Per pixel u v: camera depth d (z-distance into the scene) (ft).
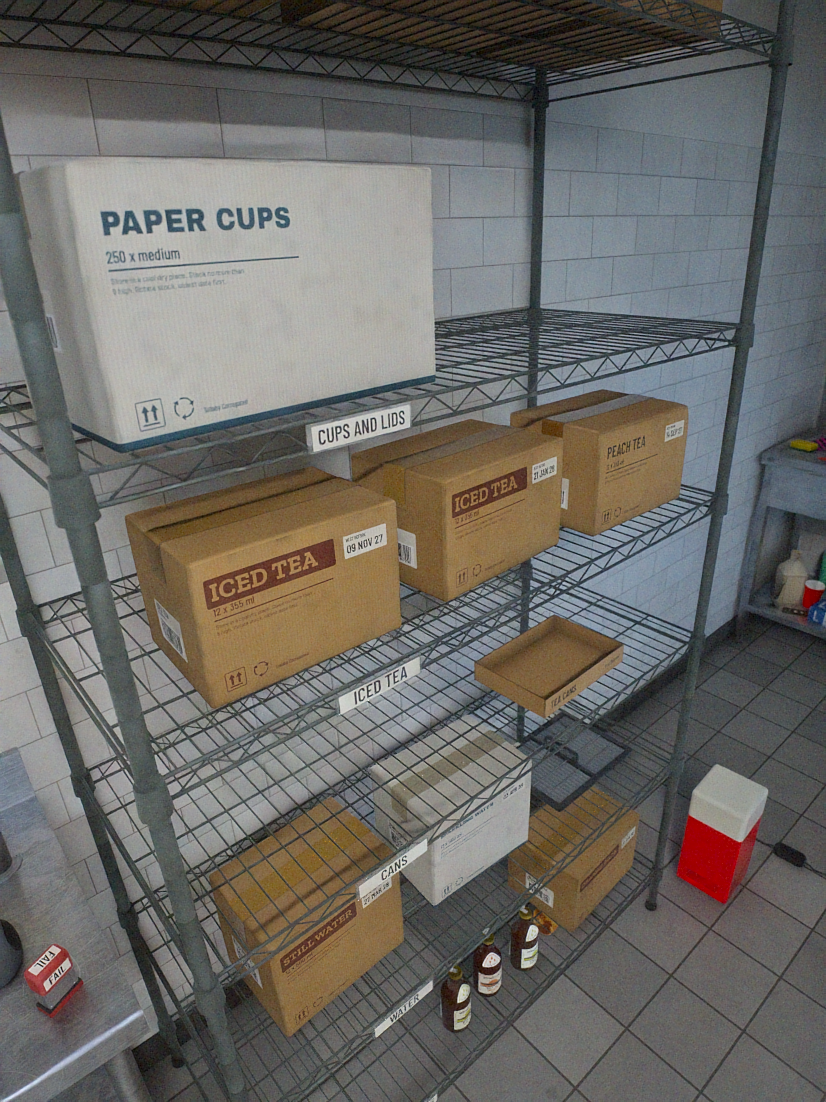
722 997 5.561
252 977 3.790
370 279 2.415
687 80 5.904
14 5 2.810
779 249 7.931
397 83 3.985
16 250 1.603
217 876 3.794
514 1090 5.008
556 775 5.460
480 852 4.527
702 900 6.410
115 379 1.923
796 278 8.448
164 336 1.983
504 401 2.934
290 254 2.178
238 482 4.235
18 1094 2.462
